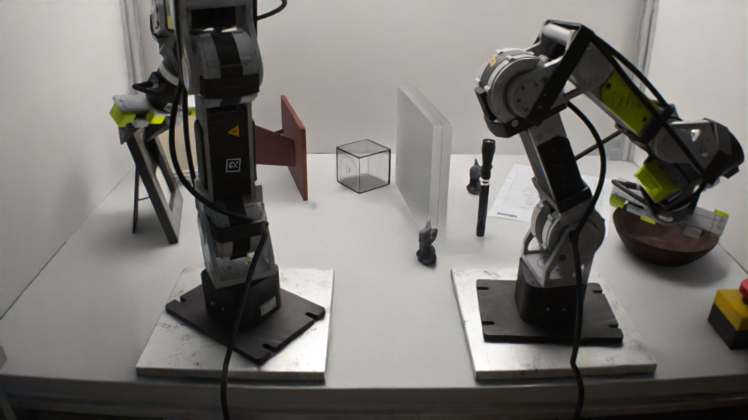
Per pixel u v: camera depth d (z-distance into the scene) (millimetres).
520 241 985
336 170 1260
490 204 1114
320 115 1312
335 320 786
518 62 593
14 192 807
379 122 1321
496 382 678
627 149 1328
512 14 1217
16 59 799
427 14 1217
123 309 798
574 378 682
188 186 643
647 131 643
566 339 719
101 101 1104
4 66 768
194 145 1170
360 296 838
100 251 941
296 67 1264
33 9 835
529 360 691
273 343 705
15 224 810
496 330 730
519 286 770
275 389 669
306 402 678
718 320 747
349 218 1057
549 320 737
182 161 1170
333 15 1216
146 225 1026
